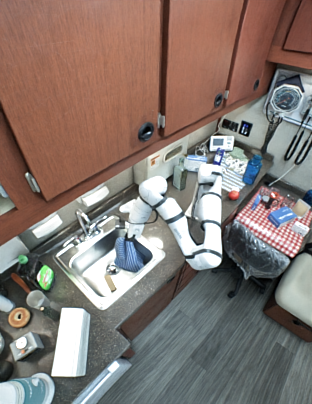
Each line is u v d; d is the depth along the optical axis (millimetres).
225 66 720
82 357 649
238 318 1559
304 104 1173
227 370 1297
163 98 600
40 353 692
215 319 1564
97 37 352
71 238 979
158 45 461
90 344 725
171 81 567
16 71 293
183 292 1738
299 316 1202
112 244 1176
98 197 956
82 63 364
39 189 454
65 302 842
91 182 592
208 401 1177
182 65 560
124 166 660
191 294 1723
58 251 1024
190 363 1339
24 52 285
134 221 856
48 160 431
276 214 1334
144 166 1131
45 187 462
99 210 1171
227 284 1776
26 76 308
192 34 515
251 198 1525
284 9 822
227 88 841
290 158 1456
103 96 442
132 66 448
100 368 667
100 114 465
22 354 635
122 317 805
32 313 799
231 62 761
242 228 1203
